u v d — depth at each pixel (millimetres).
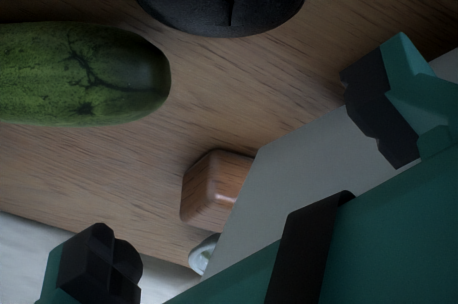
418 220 115
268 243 318
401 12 341
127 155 479
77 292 188
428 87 145
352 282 116
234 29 297
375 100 154
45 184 525
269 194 346
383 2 336
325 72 386
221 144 459
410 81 150
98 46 333
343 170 310
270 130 441
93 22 362
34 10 357
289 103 414
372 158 299
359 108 156
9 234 595
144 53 336
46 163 497
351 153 314
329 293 118
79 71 332
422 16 343
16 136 467
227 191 451
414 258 111
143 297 649
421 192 118
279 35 362
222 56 379
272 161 366
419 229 114
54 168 502
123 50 334
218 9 285
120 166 494
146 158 481
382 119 157
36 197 545
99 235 194
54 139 467
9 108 345
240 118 431
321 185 316
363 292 114
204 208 456
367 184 290
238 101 415
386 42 163
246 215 350
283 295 117
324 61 378
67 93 334
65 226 590
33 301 591
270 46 370
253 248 325
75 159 489
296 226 130
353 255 119
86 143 469
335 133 336
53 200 548
